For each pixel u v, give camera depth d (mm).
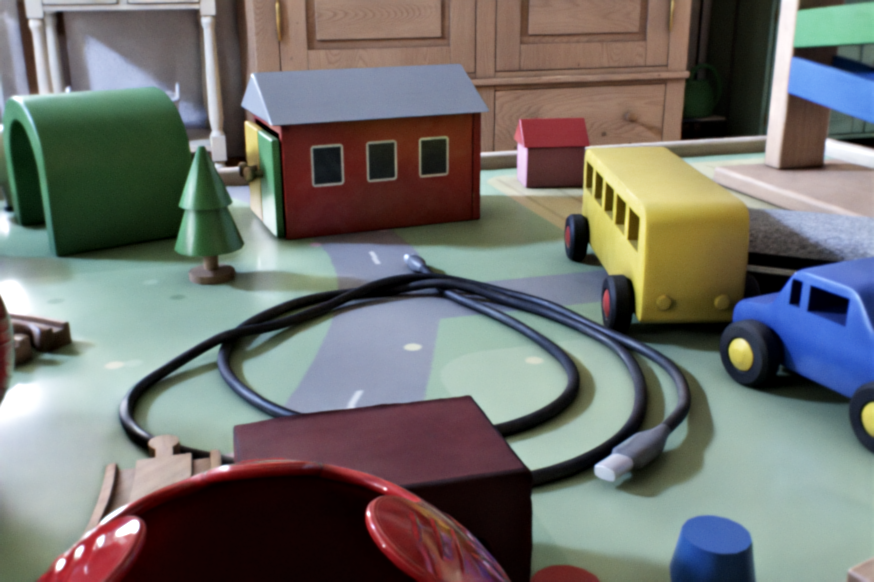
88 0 2663
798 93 754
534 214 714
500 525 249
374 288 528
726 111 3496
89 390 415
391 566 197
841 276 379
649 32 2981
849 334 370
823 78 724
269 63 2685
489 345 463
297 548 199
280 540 198
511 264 592
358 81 667
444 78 689
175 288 550
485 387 416
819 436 370
